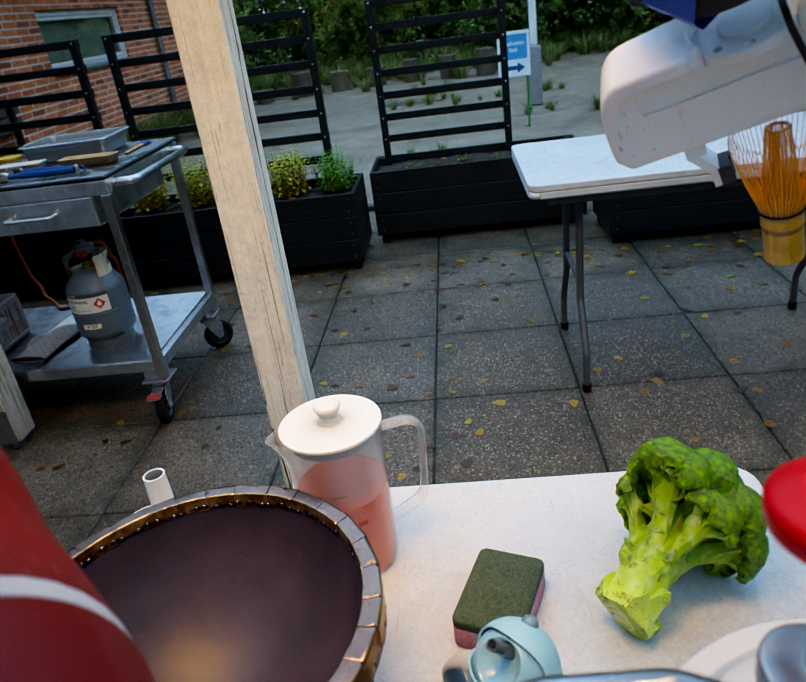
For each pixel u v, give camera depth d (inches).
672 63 16.65
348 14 543.63
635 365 96.94
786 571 25.76
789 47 16.27
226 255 145.39
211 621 24.72
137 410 102.93
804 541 7.82
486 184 152.12
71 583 9.07
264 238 56.12
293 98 448.78
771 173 19.13
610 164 83.01
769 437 79.00
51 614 7.95
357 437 25.32
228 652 24.19
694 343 100.45
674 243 137.06
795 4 15.92
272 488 24.91
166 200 158.31
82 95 148.88
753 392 87.45
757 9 16.45
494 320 115.61
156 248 145.46
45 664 7.17
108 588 23.74
